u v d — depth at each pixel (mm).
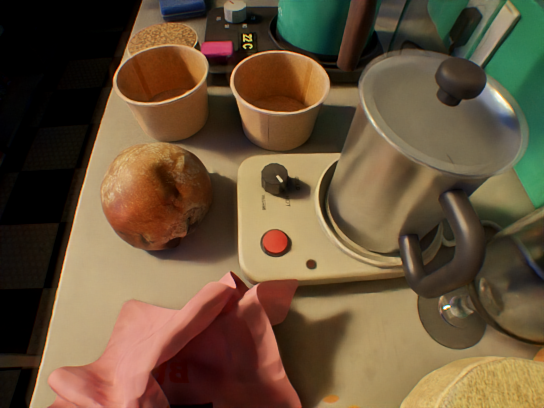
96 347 226
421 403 152
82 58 1812
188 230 263
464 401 135
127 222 233
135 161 236
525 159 311
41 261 1179
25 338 1036
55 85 1686
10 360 607
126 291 249
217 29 396
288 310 248
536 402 135
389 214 192
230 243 274
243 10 392
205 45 353
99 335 231
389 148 152
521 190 315
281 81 340
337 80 374
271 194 267
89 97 1641
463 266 144
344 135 340
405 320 246
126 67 300
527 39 300
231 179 306
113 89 366
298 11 326
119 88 286
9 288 1120
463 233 143
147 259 263
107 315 239
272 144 314
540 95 289
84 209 284
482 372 141
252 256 242
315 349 234
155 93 350
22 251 1195
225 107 354
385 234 214
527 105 305
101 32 1954
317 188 266
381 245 230
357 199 205
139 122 310
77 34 1939
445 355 233
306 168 284
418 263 201
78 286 249
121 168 236
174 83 351
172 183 244
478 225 142
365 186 190
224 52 347
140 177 230
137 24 438
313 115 292
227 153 321
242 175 277
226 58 349
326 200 268
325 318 246
